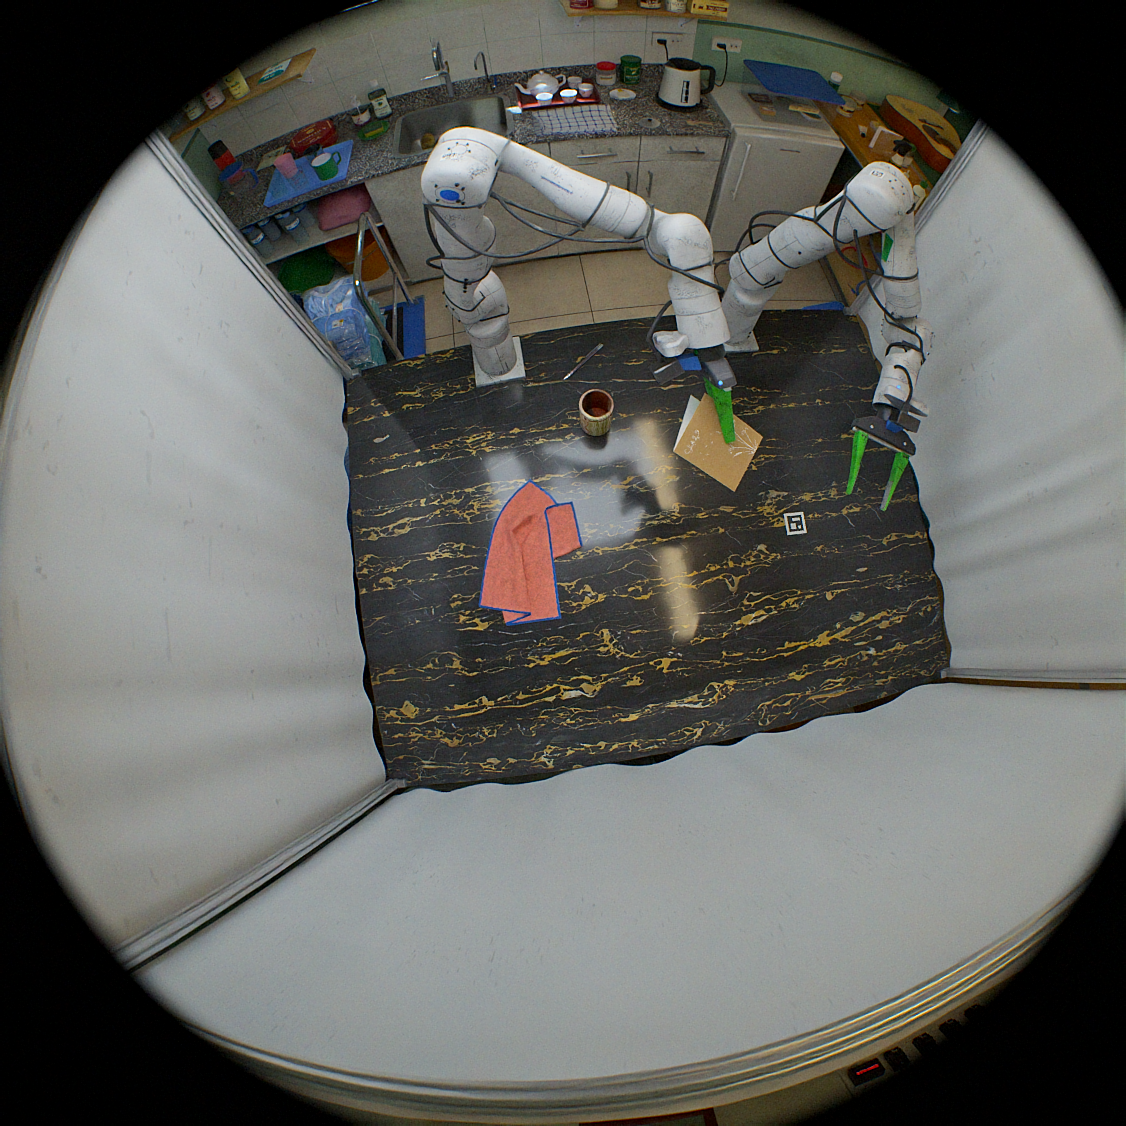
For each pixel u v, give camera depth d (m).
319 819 0.809
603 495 1.222
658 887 0.519
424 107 1.488
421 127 1.572
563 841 0.701
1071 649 0.691
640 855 0.621
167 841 0.422
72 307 0.342
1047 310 0.590
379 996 0.324
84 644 0.376
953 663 1.129
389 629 1.193
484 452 1.242
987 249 0.686
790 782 0.784
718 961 0.345
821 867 0.450
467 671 1.178
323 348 1.110
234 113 1.189
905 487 1.209
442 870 0.640
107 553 0.442
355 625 1.181
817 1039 0.186
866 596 1.176
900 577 1.179
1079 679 0.638
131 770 0.405
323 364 1.149
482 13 1.080
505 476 1.233
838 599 1.177
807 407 1.241
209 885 0.468
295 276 2.182
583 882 0.550
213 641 0.628
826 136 1.440
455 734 1.159
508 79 1.460
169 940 0.324
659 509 1.215
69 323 0.344
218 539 0.690
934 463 1.116
